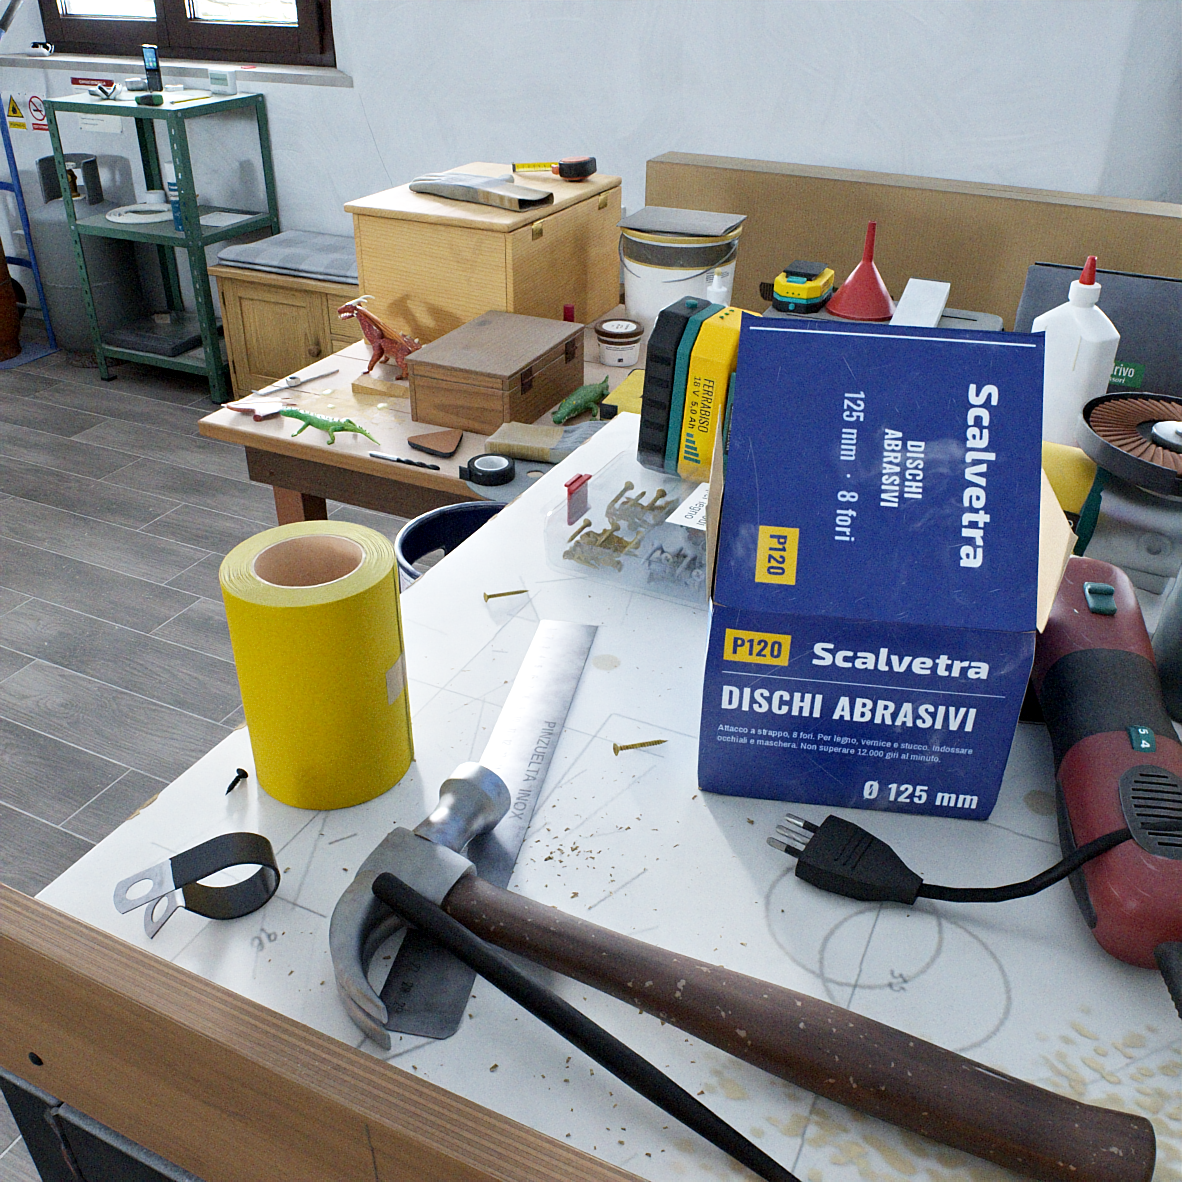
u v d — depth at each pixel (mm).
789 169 2713
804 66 2702
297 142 3427
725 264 1828
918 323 1648
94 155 3635
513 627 679
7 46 3868
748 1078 416
